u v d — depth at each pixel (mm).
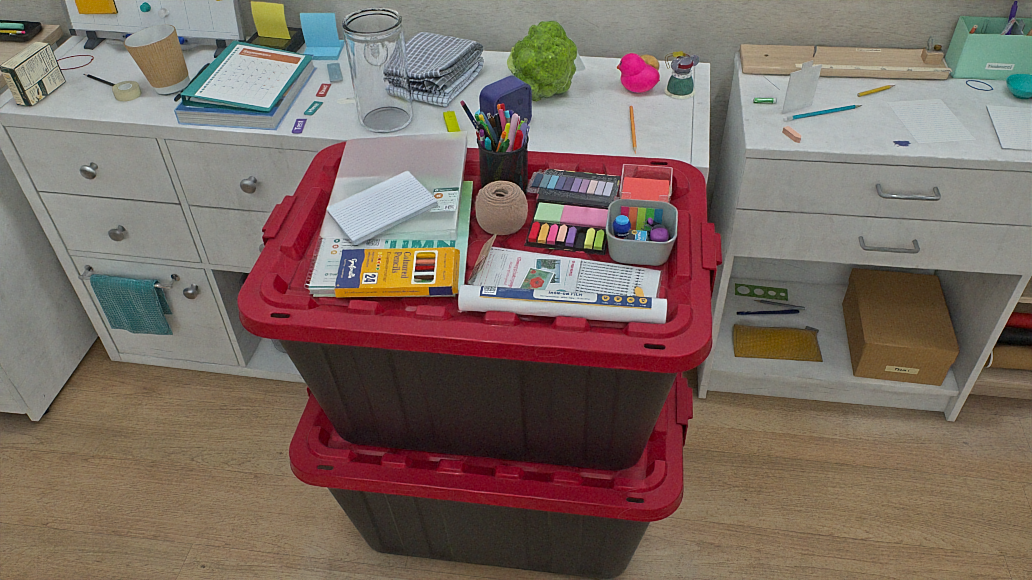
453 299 1273
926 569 1733
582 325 1188
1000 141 1541
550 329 1196
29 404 2033
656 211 1345
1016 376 1989
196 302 2012
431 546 1727
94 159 1760
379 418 1441
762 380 2042
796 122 1617
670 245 1279
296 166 1677
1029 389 2026
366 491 1482
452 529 1635
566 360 1183
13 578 1777
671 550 1777
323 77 1791
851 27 1781
